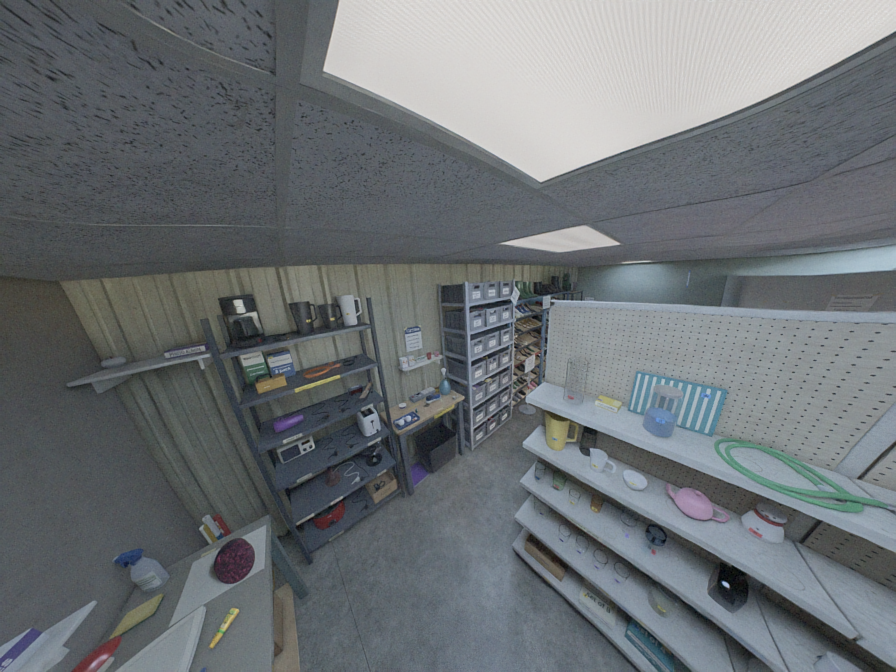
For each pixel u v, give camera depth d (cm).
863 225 102.9
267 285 144.4
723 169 40.7
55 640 53.9
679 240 144.0
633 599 88.6
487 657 100.9
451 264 253.3
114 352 98.8
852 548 52.6
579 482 123.1
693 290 387.6
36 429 66.0
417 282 228.5
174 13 13.1
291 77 18.9
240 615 72.5
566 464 104.8
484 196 58.3
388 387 226.0
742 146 32.4
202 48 14.9
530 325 351.4
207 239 65.9
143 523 93.4
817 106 25.1
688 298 396.7
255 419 144.3
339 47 17.3
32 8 13.3
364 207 59.0
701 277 373.4
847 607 48.0
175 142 24.2
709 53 18.4
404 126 28.8
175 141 24.0
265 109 22.5
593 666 93.0
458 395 239.2
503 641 106.5
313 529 167.4
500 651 102.7
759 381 59.8
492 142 35.0
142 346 106.1
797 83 22.1
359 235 89.2
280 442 128.2
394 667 99.4
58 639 53.9
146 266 84.4
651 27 16.3
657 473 89.4
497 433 289.9
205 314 124.5
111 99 17.8
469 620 117.3
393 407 225.1
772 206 63.3
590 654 96.9
